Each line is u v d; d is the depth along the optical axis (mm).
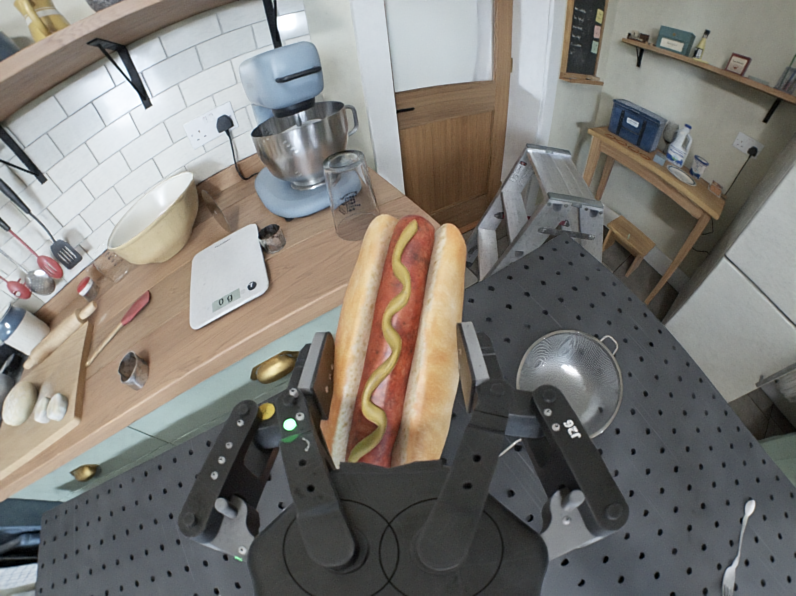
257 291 434
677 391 370
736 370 713
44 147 282
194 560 261
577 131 1418
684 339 985
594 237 858
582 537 53
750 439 265
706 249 1107
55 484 290
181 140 541
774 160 535
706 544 196
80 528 244
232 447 79
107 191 471
